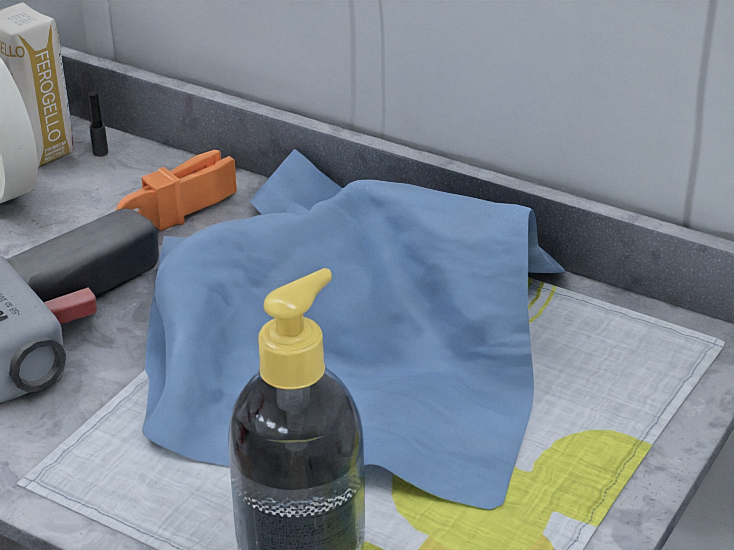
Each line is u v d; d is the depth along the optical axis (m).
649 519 0.774
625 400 0.850
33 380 0.853
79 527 0.775
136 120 1.091
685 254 0.900
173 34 1.067
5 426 0.840
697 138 0.887
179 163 1.068
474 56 0.941
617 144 0.919
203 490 0.794
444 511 0.780
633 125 0.906
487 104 0.955
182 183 0.990
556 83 0.919
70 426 0.839
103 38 1.102
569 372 0.871
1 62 0.964
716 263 0.891
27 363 0.845
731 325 0.907
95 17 1.095
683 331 0.901
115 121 1.104
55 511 0.785
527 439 0.824
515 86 0.936
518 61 0.926
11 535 0.783
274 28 1.015
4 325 0.839
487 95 0.951
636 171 0.922
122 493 0.794
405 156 0.976
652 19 0.863
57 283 0.898
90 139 1.097
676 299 0.920
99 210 1.019
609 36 0.883
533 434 0.827
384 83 0.990
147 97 1.073
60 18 1.120
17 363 0.835
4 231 1.000
